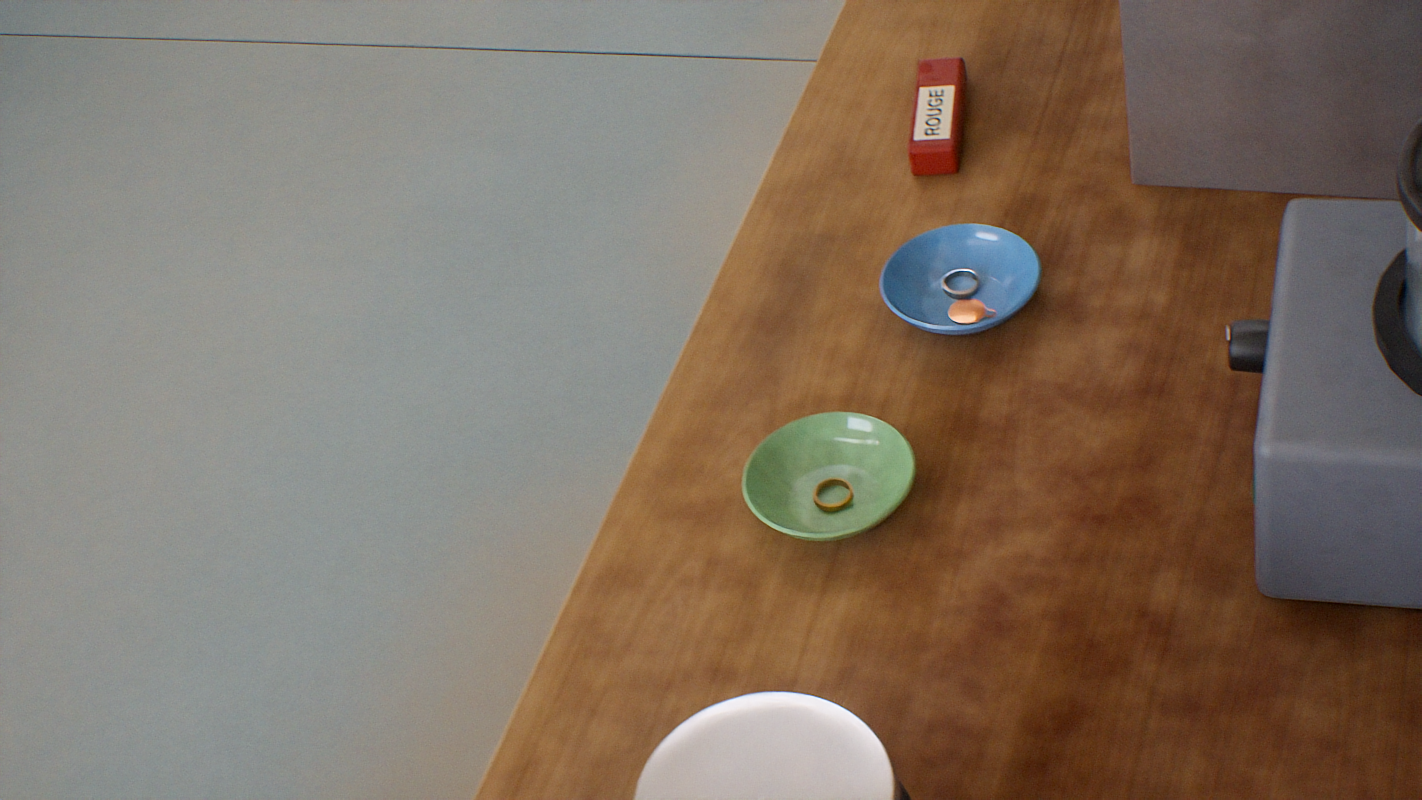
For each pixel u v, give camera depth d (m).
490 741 2.159
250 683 2.274
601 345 2.560
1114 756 0.930
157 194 2.955
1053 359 1.113
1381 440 0.886
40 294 2.839
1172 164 1.182
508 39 3.071
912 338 1.143
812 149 1.276
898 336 1.146
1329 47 1.097
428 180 2.862
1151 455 1.052
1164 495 1.032
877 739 0.816
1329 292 0.953
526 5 3.128
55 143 3.097
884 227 1.213
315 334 2.673
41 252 2.908
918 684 0.978
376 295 2.706
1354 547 0.923
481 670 2.229
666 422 1.131
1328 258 0.969
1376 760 0.904
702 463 1.105
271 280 2.768
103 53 3.252
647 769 0.825
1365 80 1.104
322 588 2.355
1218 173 1.177
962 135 1.260
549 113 2.921
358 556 2.381
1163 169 1.187
